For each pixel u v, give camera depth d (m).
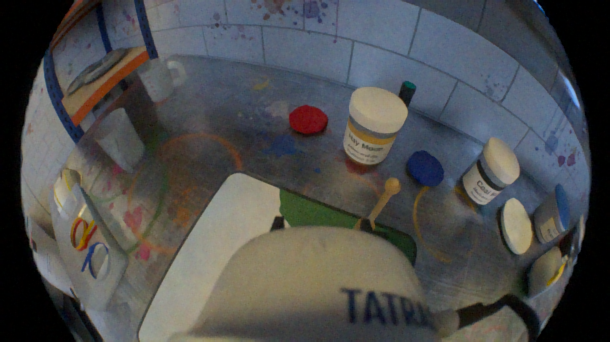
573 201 0.173
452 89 0.299
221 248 0.219
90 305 0.133
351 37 0.323
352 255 0.055
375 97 0.241
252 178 0.274
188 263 0.205
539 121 0.205
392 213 0.253
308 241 0.061
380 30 0.289
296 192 0.264
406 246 0.223
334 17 0.305
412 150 0.314
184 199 0.257
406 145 0.320
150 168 0.284
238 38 0.420
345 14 0.292
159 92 0.412
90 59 0.581
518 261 0.190
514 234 0.206
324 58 0.382
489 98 0.263
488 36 0.187
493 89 0.246
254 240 0.070
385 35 0.292
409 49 0.292
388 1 0.241
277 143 0.315
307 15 0.321
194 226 0.232
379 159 0.275
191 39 0.471
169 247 0.217
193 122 0.343
